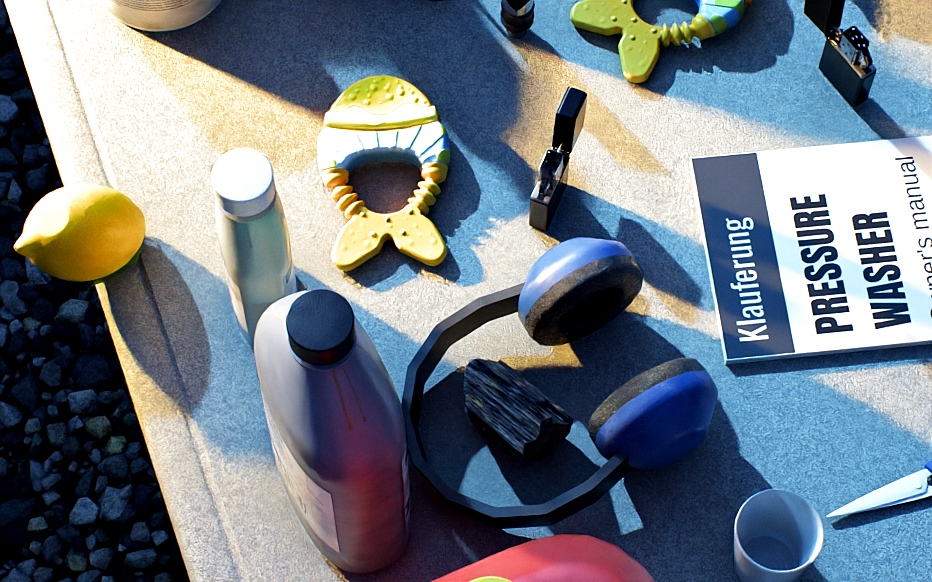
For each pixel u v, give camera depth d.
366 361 1.057
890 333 1.270
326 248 1.297
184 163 1.322
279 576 1.202
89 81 1.348
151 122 1.335
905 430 1.249
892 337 1.269
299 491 1.144
